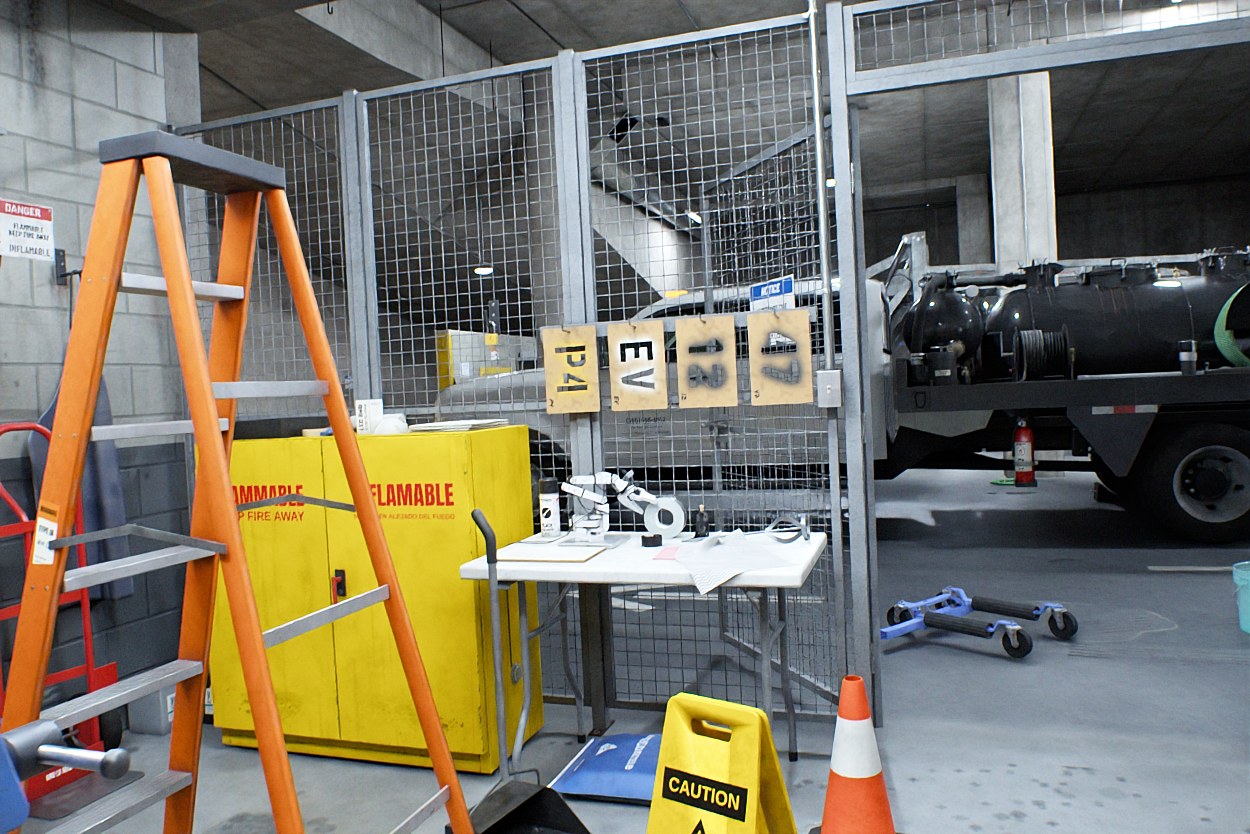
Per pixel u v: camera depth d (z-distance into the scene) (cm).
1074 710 317.5
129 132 355.8
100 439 178.9
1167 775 262.4
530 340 1573.1
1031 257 988.6
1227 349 604.6
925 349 688.0
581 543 280.9
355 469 202.8
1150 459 605.9
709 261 403.9
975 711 322.4
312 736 303.5
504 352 1474.7
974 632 393.1
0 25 304.5
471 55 1019.6
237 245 206.7
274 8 371.0
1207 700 318.6
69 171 329.4
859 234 292.4
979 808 250.0
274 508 304.2
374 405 308.6
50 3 323.1
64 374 176.7
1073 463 715.7
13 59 309.0
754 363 295.3
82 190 334.5
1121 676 349.2
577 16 968.4
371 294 346.9
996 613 428.1
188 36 386.6
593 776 267.6
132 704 340.1
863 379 293.5
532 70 322.7
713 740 172.7
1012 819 242.6
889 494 922.6
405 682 290.6
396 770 296.4
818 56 289.2
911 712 325.1
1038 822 240.0
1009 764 277.0
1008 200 993.5
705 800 170.9
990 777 268.9
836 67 286.5
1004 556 587.7
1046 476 993.6
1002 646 396.6
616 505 944.7
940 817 246.3
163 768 305.1
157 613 360.8
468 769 288.7
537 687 321.8
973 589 503.5
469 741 283.9
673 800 175.2
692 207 1990.8
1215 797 246.9
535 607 322.9
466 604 282.0
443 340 1307.2
